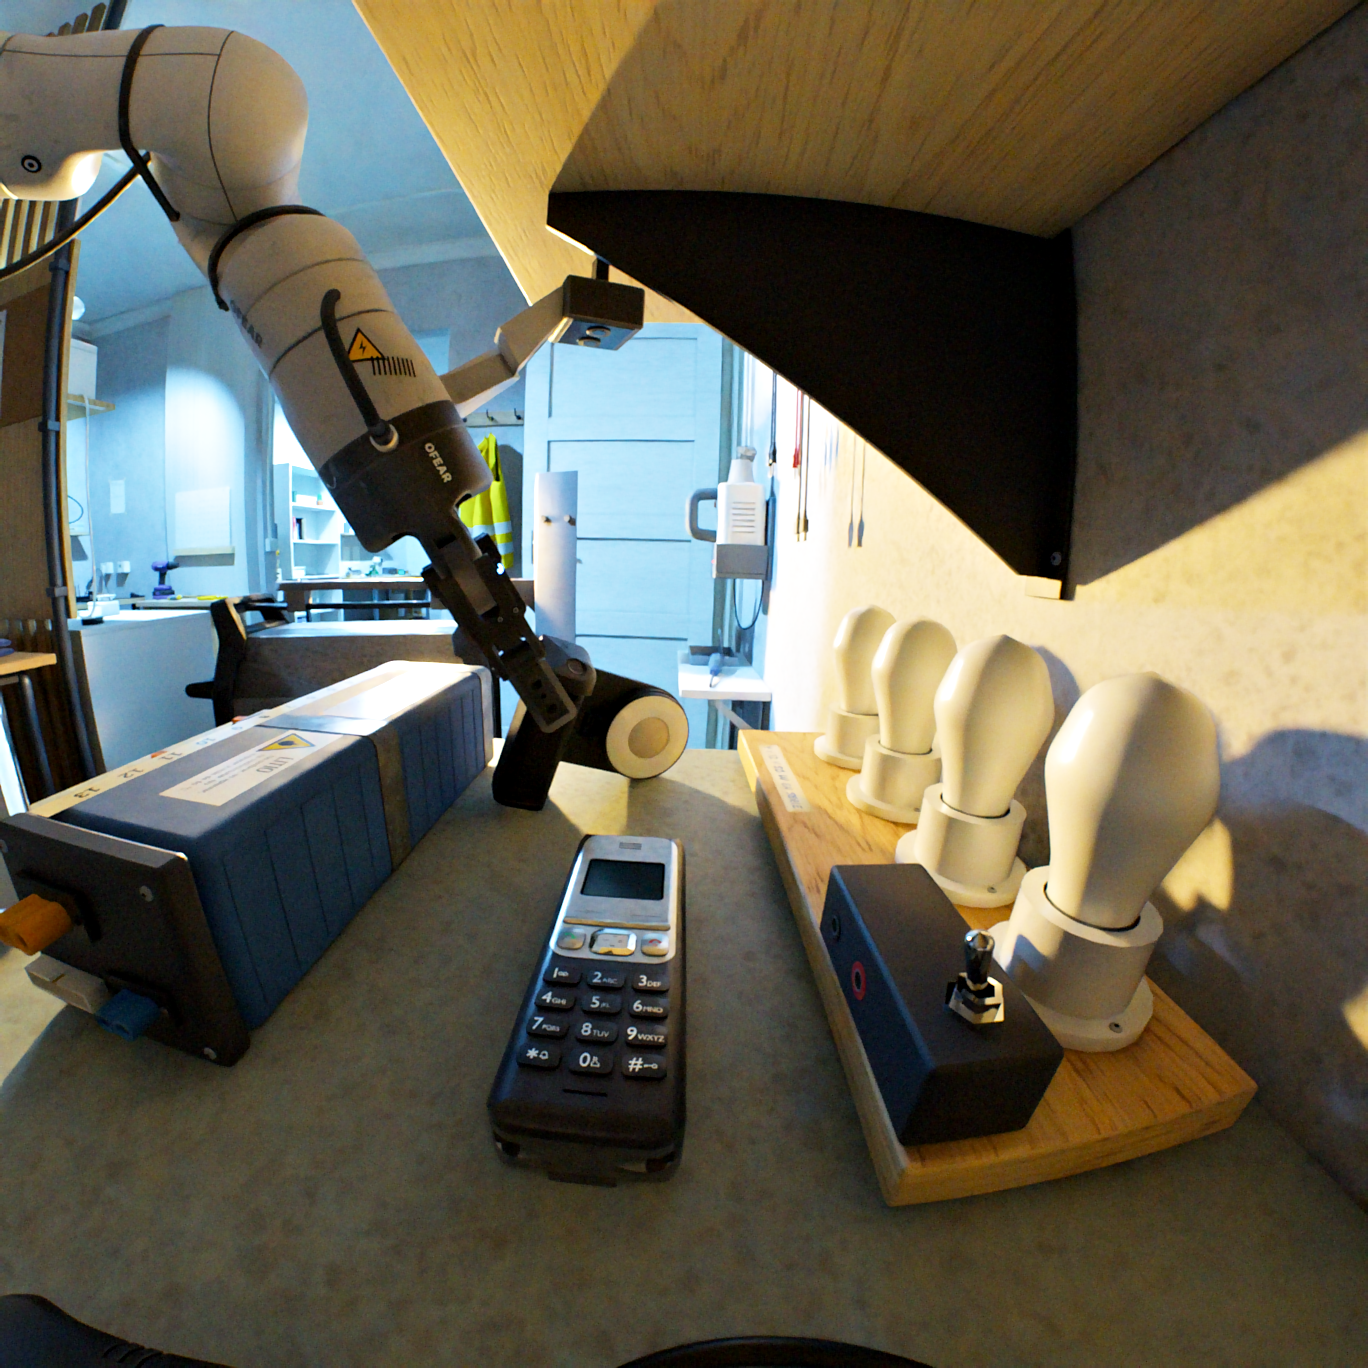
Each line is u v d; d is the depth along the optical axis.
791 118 0.151
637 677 2.343
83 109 0.103
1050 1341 0.054
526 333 0.230
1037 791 0.232
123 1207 0.068
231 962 0.121
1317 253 0.081
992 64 0.109
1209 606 0.139
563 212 0.204
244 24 0.838
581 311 0.229
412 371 0.204
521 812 0.295
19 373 0.818
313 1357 0.054
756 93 0.140
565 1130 0.097
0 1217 0.053
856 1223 0.087
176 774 0.152
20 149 0.101
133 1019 0.098
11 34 0.077
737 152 0.173
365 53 1.041
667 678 2.333
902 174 0.173
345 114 1.273
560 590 1.149
